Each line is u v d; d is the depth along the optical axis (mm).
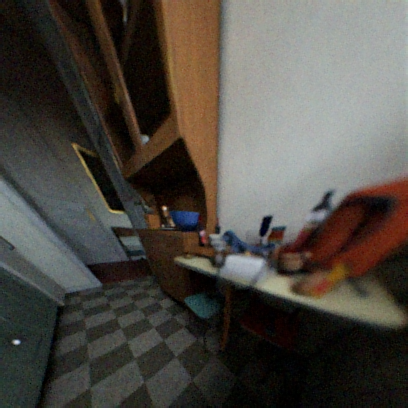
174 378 755
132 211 1578
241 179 630
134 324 1176
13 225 1305
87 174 2433
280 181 535
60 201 2358
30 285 1165
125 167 917
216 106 571
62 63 1134
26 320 861
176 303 1506
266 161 542
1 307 795
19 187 2116
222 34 518
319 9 393
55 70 2056
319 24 397
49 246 1464
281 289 291
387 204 232
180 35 444
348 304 233
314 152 455
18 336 726
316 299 249
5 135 1974
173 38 435
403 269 445
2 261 1075
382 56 361
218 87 554
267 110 494
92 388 729
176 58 449
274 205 580
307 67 421
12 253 1282
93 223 2689
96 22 584
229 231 531
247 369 801
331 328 664
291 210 548
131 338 1028
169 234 769
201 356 878
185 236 692
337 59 392
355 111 394
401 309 460
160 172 811
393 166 387
